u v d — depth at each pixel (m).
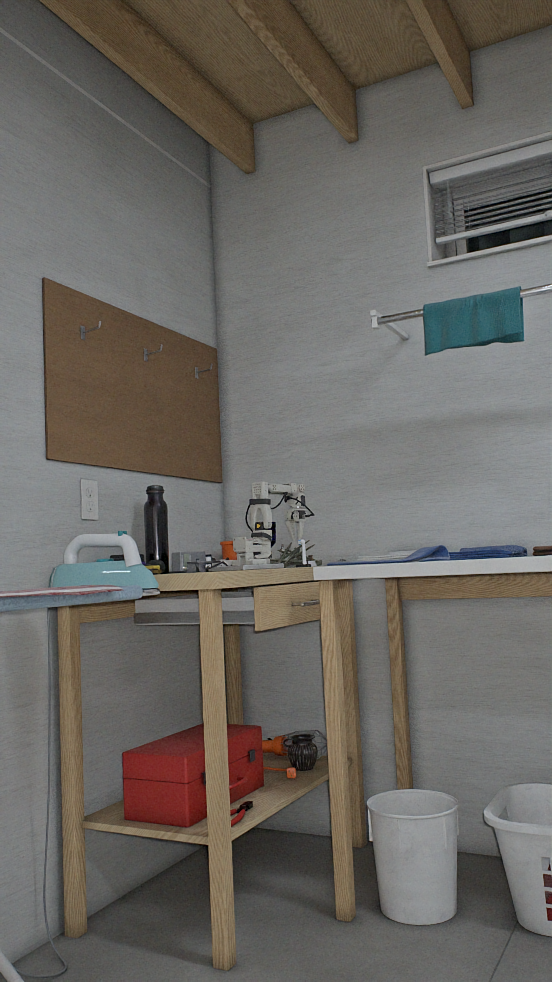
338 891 2.062
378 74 2.736
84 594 1.554
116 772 2.302
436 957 1.843
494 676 2.482
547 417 2.456
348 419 2.756
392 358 2.696
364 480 2.716
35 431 2.128
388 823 2.042
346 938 1.957
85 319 2.333
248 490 2.919
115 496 2.403
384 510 2.677
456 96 2.561
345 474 2.749
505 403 2.516
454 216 2.670
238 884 2.323
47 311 2.194
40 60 2.269
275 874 2.385
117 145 2.561
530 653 2.437
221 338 3.011
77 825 2.059
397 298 2.701
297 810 2.756
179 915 2.133
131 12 2.348
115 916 2.145
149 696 2.469
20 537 2.049
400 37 2.548
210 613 1.902
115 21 2.272
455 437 2.582
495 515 2.510
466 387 2.576
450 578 2.522
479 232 2.625
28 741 2.015
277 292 2.913
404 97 2.733
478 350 2.565
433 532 2.597
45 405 2.165
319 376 2.816
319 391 2.813
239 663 2.847
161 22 2.425
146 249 2.656
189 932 2.030
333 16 2.435
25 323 2.129
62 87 2.345
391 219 2.728
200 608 1.915
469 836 2.487
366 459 2.717
